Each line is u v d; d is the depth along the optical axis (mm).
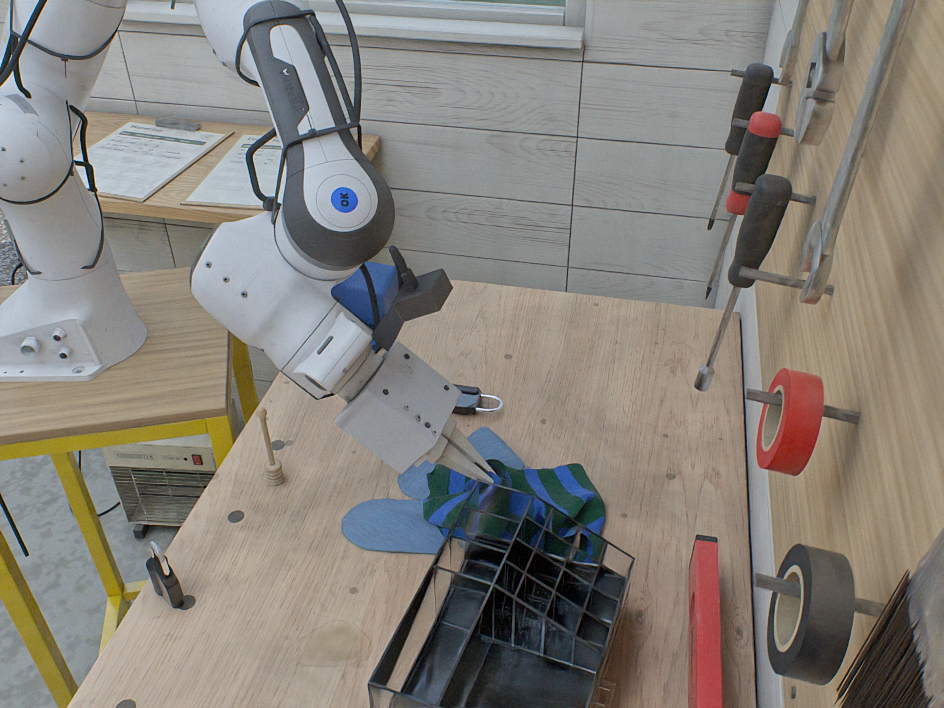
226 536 966
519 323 1288
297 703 806
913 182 464
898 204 486
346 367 787
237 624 874
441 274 795
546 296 1345
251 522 982
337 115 787
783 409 506
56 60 1004
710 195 1636
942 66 440
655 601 894
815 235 455
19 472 2320
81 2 970
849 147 418
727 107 1532
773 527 727
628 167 1638
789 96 950
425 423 844
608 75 1543
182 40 1677
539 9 1552
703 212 1659
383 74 1632
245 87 1708
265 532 970
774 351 835
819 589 391
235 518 986
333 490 1020
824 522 560
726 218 1656
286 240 804
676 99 1543
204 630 869
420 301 778
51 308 1181
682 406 1137
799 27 642
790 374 510
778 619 432
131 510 2108
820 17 818
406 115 1671
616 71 1536
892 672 229
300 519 985
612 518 984
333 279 860
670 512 991
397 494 1015
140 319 1306
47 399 1183
